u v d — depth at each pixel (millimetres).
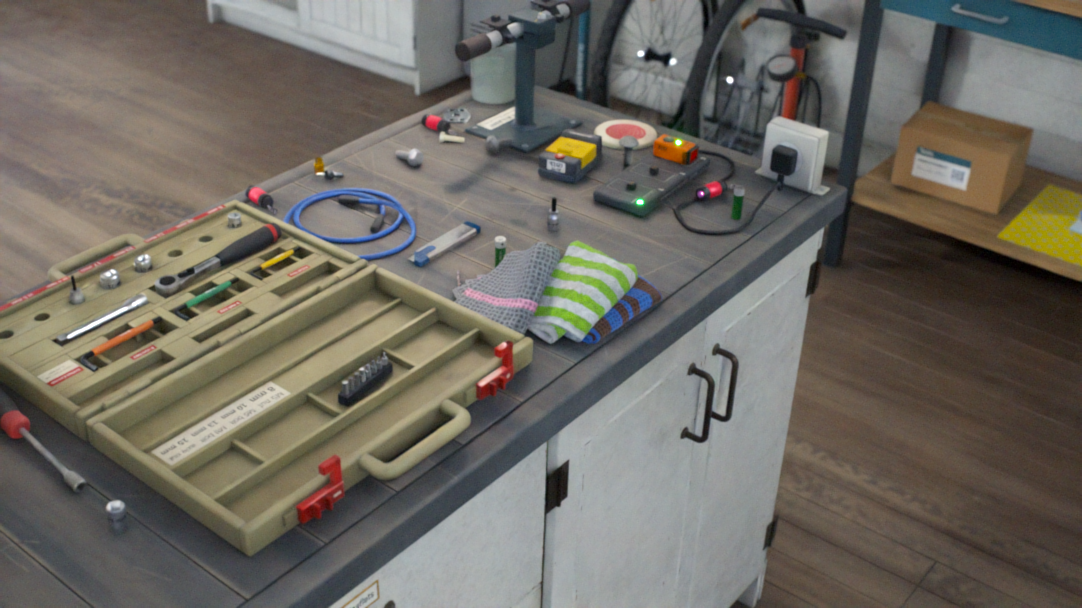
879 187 3388
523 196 1862
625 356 1522
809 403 2925
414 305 1581
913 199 3333
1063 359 3095
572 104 2156
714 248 1742
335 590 1215
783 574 2450
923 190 3363
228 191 3774
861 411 2902
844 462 2744
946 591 2413
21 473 1311
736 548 2130
